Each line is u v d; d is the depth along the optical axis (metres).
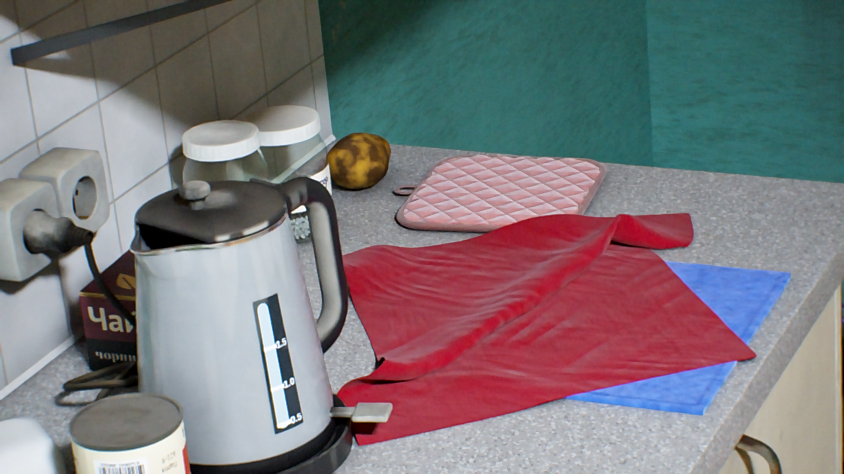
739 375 1.823
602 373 1.835
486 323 1.910
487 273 2.052
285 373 1.681
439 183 2.245
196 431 1.680
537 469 1.705
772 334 1.888
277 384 1.678
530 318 1.945
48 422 1.846
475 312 1.958
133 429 1.601
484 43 2.808
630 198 2.196
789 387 2.086
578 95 3.134
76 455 1.601
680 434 1.738
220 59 2.183
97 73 1.985
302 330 1.694
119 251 2.048
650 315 1.929
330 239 1.786
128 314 1.844
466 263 2.078
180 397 1.675
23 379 1.921
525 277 2.004
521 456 1.726
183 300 1.647
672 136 3.433
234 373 1.663
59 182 1.872
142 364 1.701
